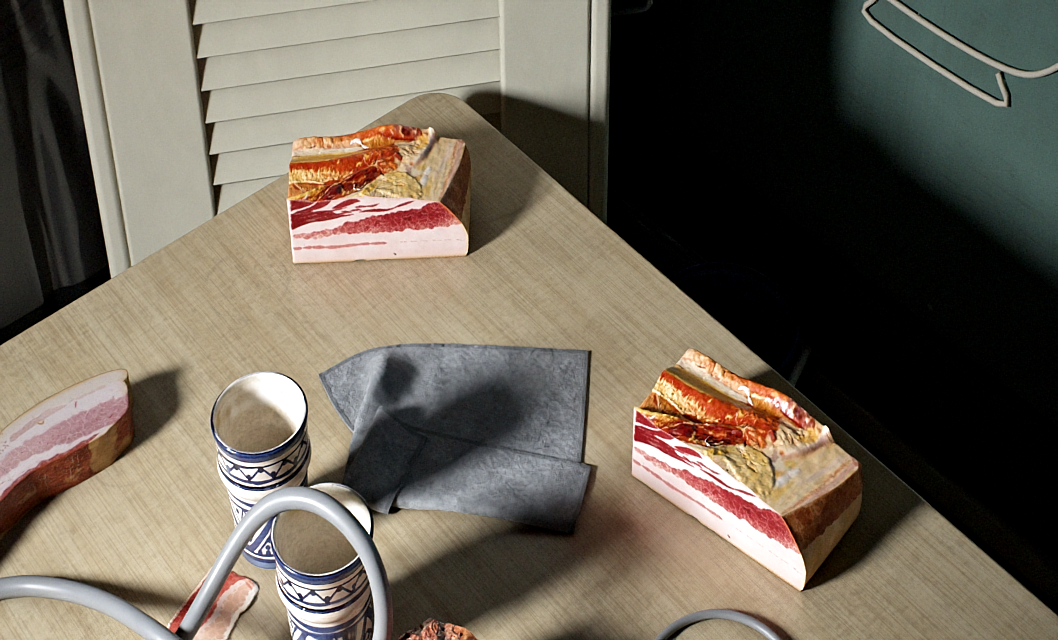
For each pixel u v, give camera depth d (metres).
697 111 2.551
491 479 1.416
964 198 2.162
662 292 1.577
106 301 1.583
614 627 1.315
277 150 1.855
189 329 1.555
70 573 1.361
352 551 1.277
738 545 1.363
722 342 1.530
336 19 1.782
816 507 1.327
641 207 2.768
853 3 2.205
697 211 2.657
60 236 2.897
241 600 1.337
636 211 2.748
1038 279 2.107
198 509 1.405
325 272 1.605
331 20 1.781
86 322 1.564
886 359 2.410
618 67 2.680
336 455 1.444
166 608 1.335
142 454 1.449
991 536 2.313
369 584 1.237
